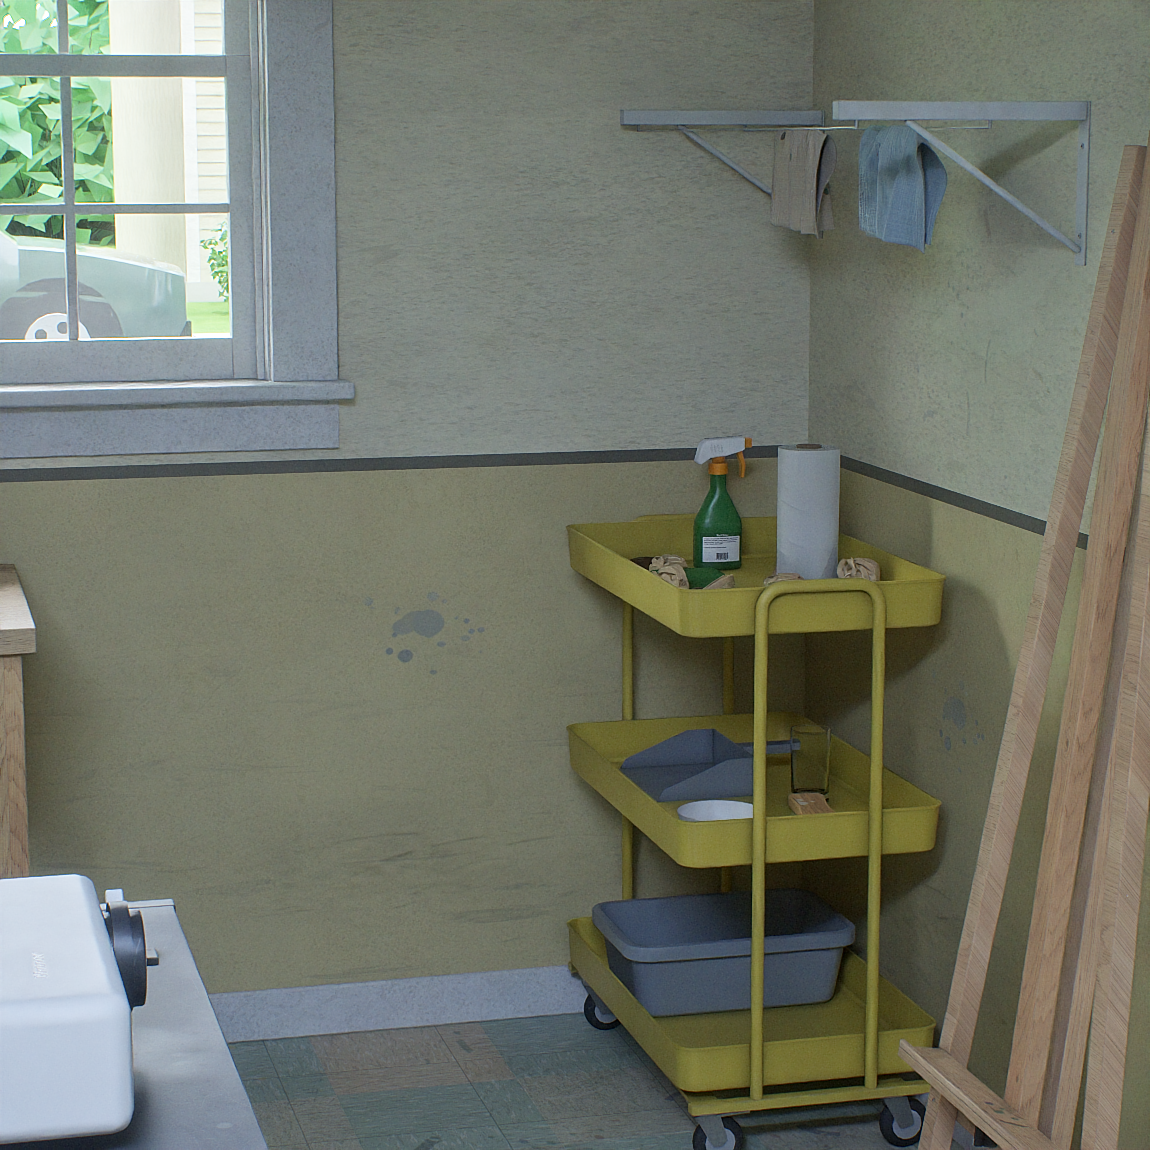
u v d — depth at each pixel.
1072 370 3.643
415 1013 4.665
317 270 4.412
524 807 4.672
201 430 4.406
